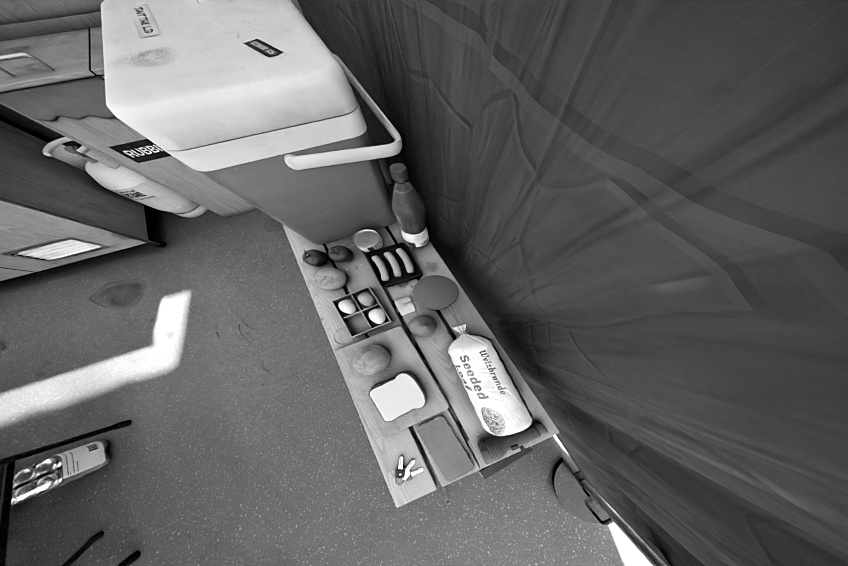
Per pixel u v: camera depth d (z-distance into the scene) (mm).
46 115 574
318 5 601
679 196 138
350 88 276
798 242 116
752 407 155
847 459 124
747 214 120
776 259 128
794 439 142
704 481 281
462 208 487
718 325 163
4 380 821
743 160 109
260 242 1045
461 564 638
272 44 266
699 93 107
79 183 827
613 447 419
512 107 214
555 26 143
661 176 140
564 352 375
